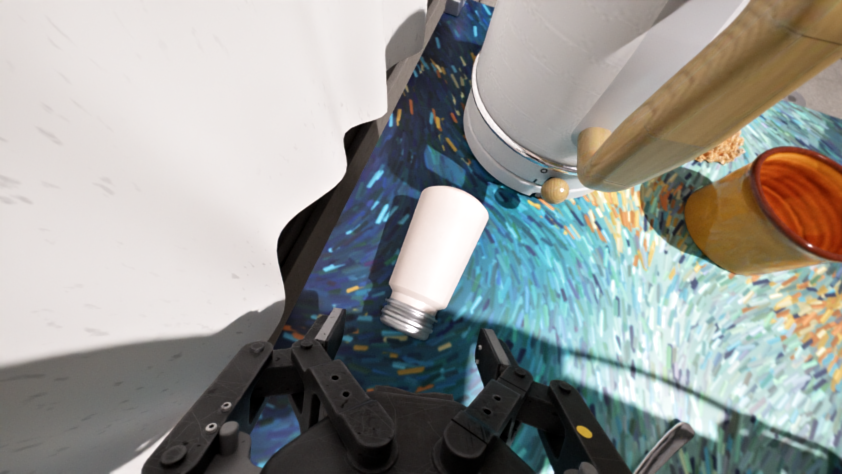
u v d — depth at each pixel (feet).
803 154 0.784
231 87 0.436
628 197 0.931
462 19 1.161
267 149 0.573
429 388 0.695
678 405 0.727
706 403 0.734
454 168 0.915
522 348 0.744
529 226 0.866
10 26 0.241
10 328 0.237
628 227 0.893
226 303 0.499
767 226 0.715
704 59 0.328
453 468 0.264
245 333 0.590
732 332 0.804
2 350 0.236
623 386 0.732
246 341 0.607
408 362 0.711
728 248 0.814
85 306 0.287
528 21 0.548
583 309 0.792
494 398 0.355
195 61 0.380
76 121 0.287
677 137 0.386
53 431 0.318
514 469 0.285
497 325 0.759
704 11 0.415
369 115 0.929
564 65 0.537
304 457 0.263
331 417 0.301
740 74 0.303
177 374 0.446
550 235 0.862
